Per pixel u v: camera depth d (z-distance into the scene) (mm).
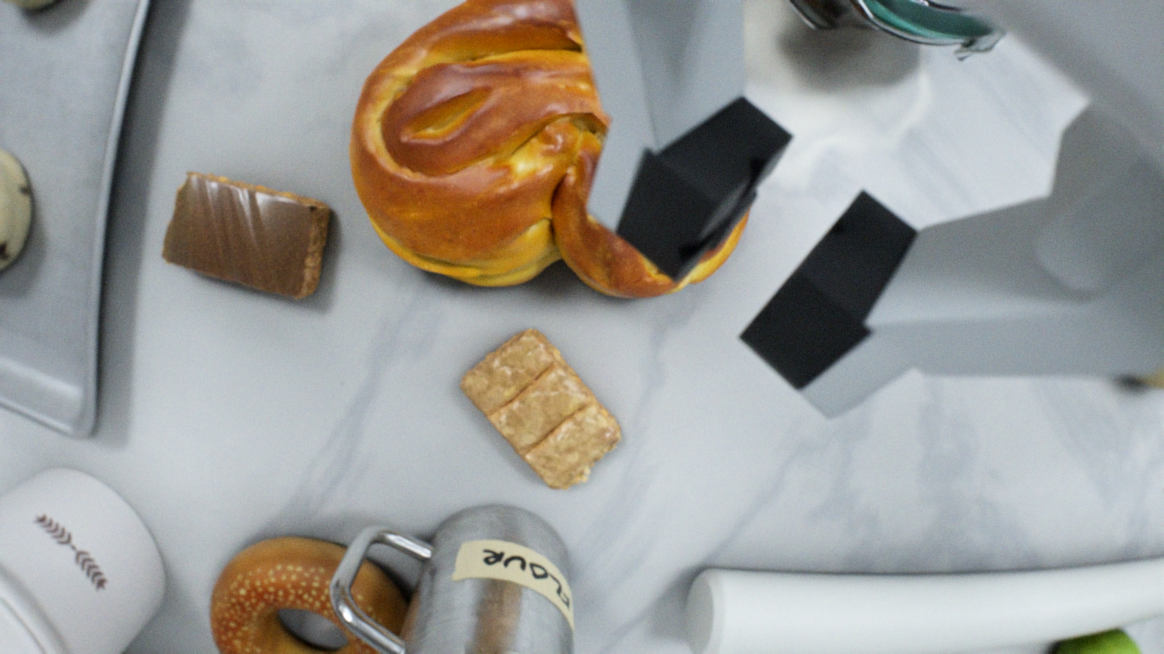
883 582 247
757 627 219
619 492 248
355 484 235
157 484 226
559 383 221
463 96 171
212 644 240
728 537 257
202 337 219
